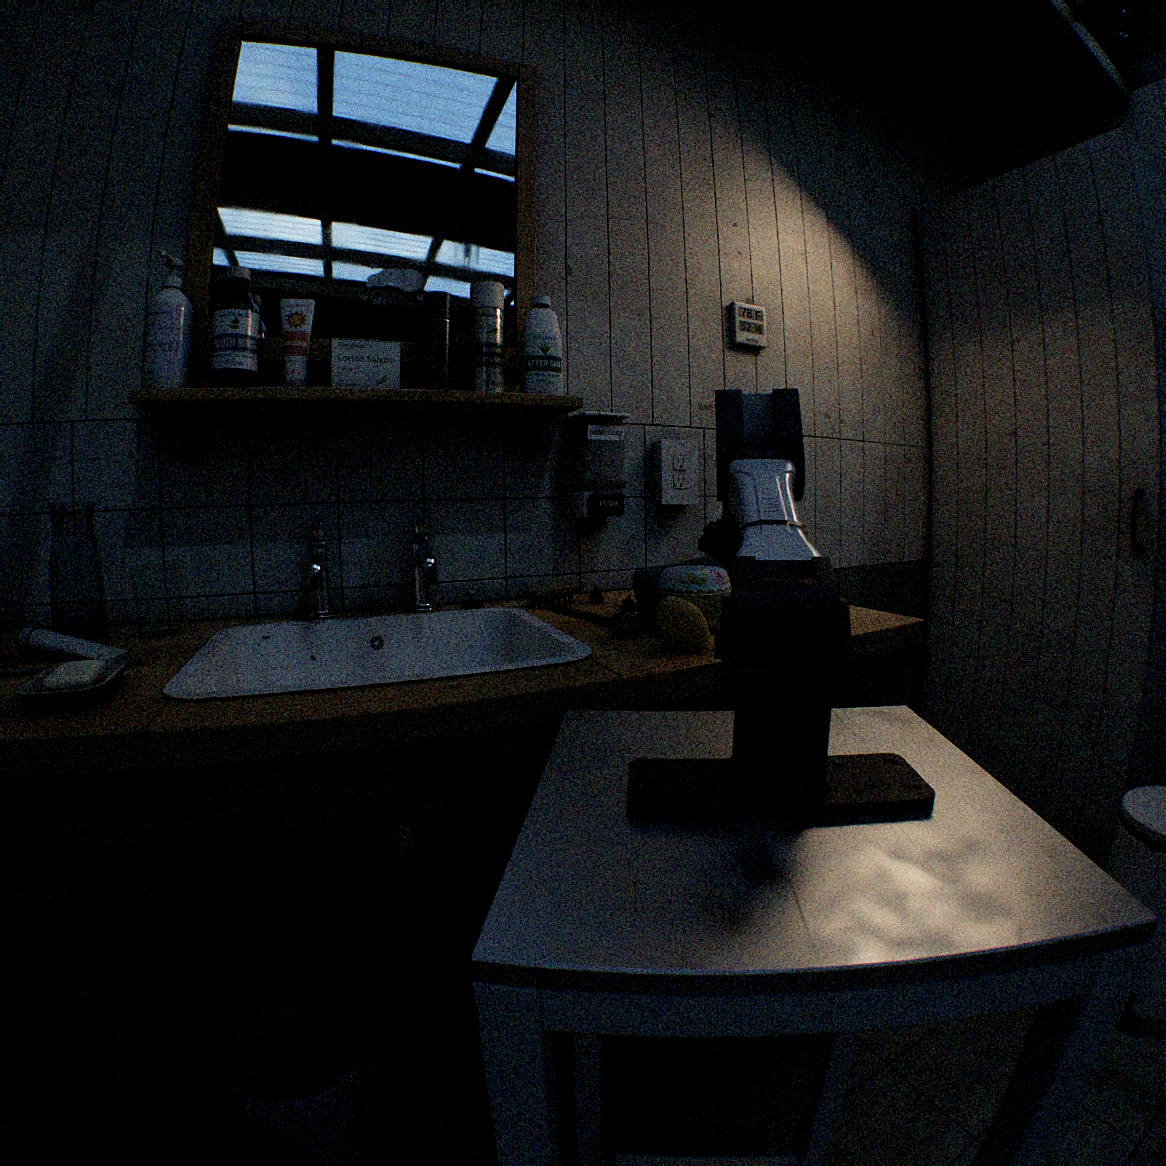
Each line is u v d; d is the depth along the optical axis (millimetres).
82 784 393
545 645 776
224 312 740
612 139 1089
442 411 964
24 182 660
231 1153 508
